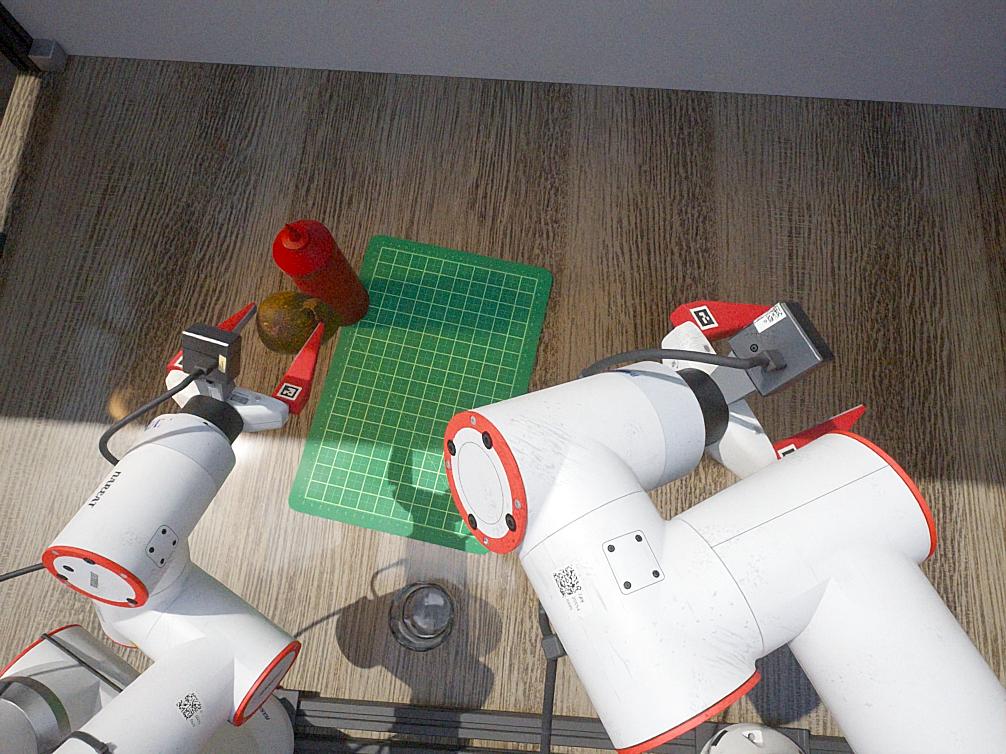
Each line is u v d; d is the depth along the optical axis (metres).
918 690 0.288
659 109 1.109
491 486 0.340
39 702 0.599
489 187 1.068
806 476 0.327
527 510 0.322
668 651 0.292
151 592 0.493
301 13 1.017
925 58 1.017
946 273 1.024
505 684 0.862
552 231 1.046
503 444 0.322
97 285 1.021
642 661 0.293
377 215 1.054
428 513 0.921
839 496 0.315
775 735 0.785
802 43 1.006
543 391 0.369
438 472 0.937
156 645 0.539
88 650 0.684
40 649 0.660
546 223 1.050
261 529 0.918
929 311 1.007
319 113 1.108
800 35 0.991
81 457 0.946
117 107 1.112
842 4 0.934
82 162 1.082
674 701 0.285
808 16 0.957
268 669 0.534
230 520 0.921
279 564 0.904
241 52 1.107
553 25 1.006
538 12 0.984
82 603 0.891
